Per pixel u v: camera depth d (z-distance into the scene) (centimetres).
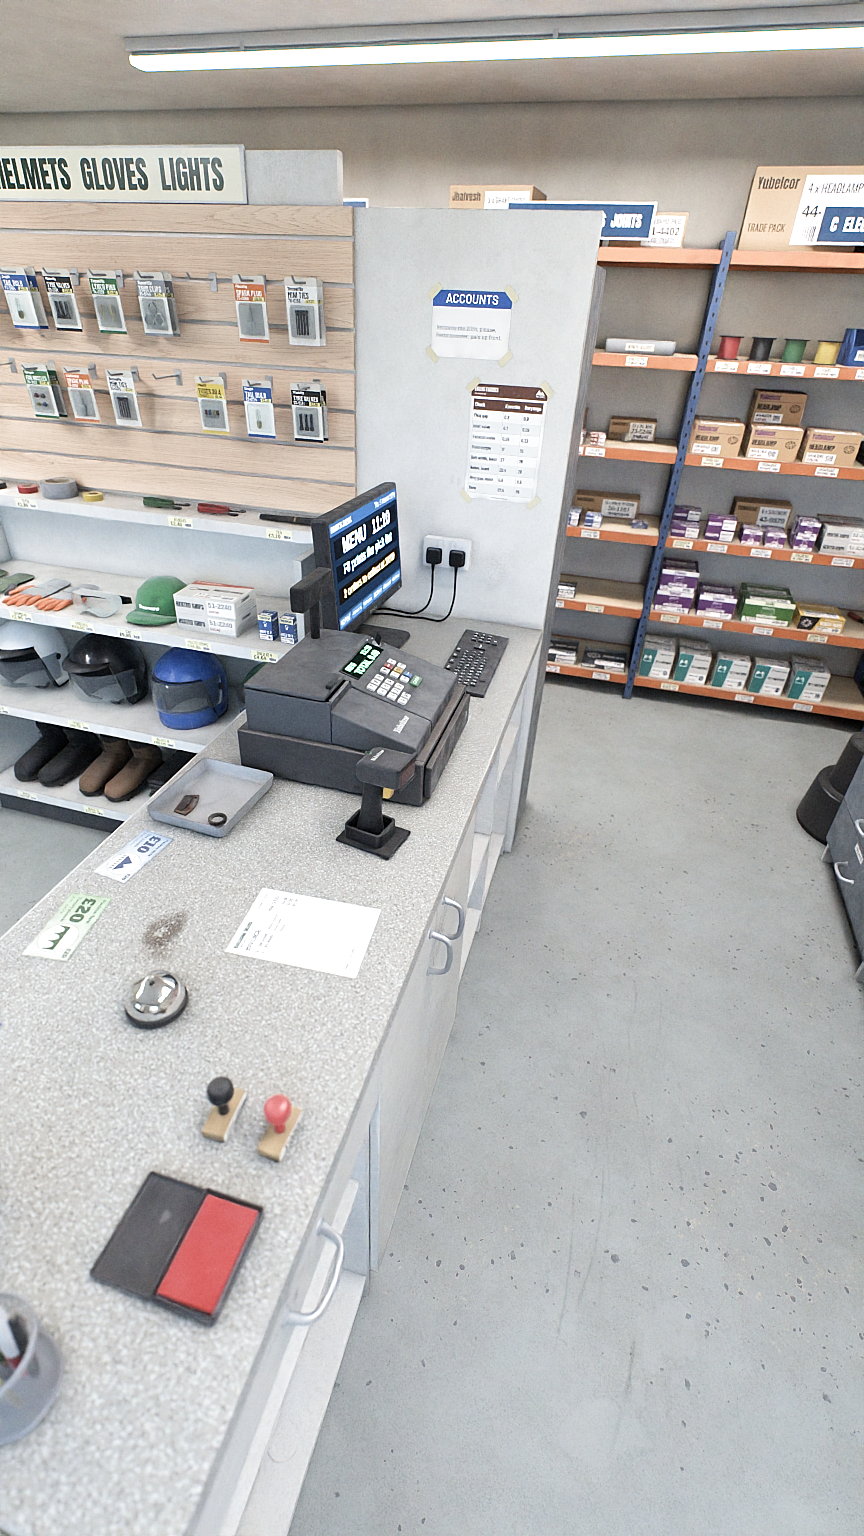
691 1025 211.3
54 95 326.6
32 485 241.1
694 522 345.4
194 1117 87.1
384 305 189.0
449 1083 192.7
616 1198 169.3
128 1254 74.2
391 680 151.4
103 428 228.8
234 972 106.0
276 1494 118.2
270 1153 82.1
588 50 218.2
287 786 146.8
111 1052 94.1
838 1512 126.0
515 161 317.2
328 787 147.0
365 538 191.1
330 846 131.2
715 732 360.4
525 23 217.2
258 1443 95.4
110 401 223.3
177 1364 67.0
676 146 299.7
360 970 107.2
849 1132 185.2
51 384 221.9
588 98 295.3
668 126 297.1
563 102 302.5
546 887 259.3
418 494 212.7
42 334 218.2
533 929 241.6
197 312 201.9
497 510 208.6
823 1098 193.0
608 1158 177.2
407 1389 138.1
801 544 328.4
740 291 318.7
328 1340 136.0
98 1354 67.4
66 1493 59.6
